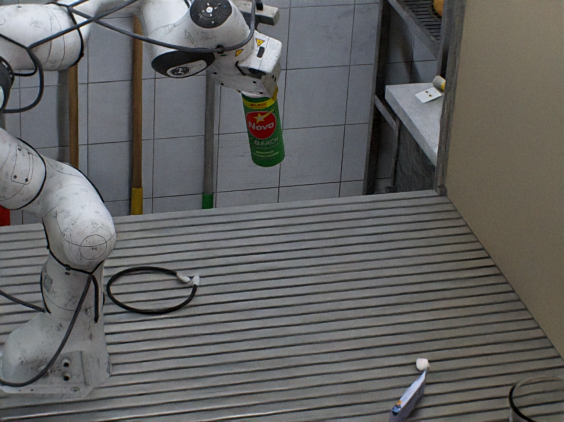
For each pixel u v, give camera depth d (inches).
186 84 193.52
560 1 119.87
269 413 117.00
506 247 133.96
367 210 143.51
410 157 167.97
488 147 135.92
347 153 204.30
